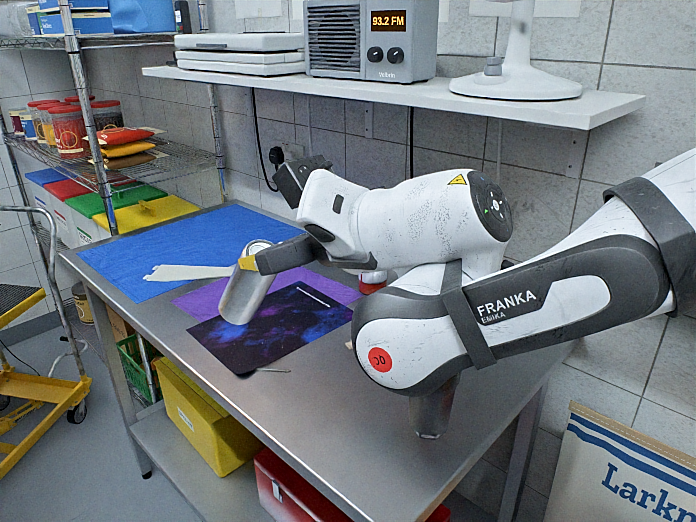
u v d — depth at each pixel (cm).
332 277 117.5
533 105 63.8
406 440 71.4
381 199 48.3
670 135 75.2
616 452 86.1
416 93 75.1
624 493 84.4
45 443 185.0
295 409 77.5
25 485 167.4
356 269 52.1
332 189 49.6
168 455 146.9
